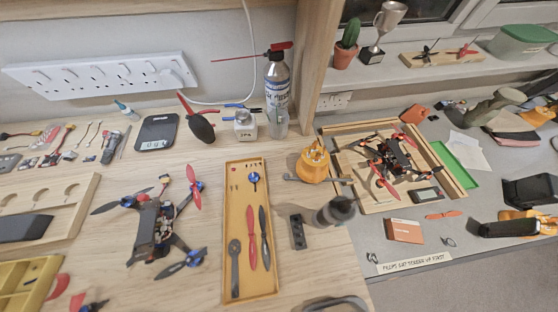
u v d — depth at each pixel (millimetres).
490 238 427
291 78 502
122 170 399
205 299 277
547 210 494
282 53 328
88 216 344
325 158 346
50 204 338
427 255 431
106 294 279
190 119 361
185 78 419
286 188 379
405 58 550
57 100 441
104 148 432
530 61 570
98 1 284
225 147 436
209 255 309
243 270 295
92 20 315
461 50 576
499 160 583
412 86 623
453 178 513
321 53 255
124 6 295
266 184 384
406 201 485
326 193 374
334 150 599
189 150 431
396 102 692
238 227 331
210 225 337
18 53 340
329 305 264
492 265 1050
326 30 227
